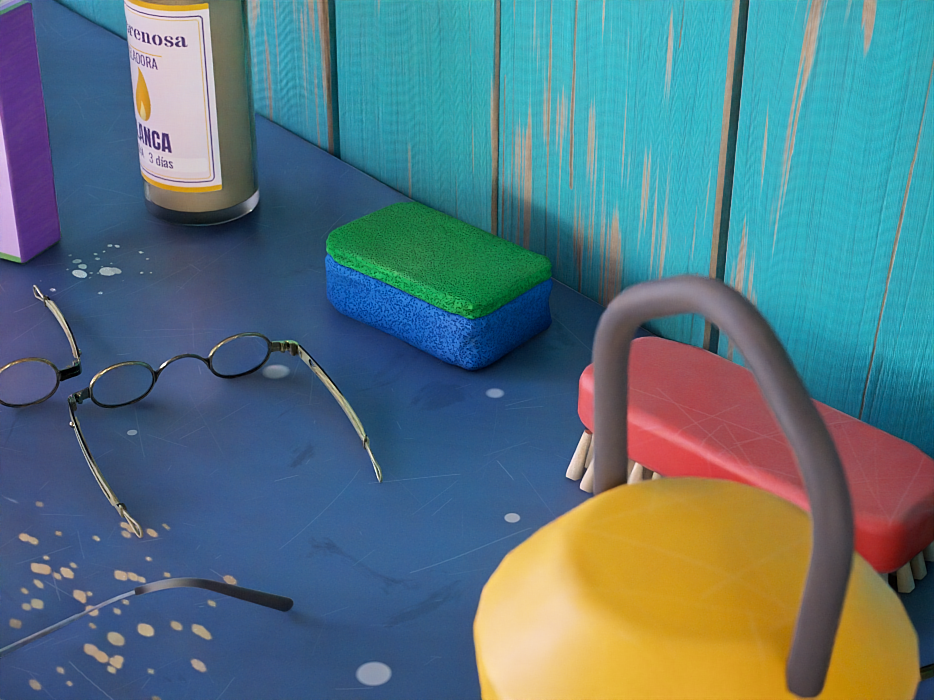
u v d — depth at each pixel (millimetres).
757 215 738
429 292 772
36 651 620
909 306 690
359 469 716
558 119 816
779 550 369
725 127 735
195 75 854
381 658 618
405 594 648
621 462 393
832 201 703
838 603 328
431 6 867
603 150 799
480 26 842
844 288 713
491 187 878
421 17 876
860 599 363
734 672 343
